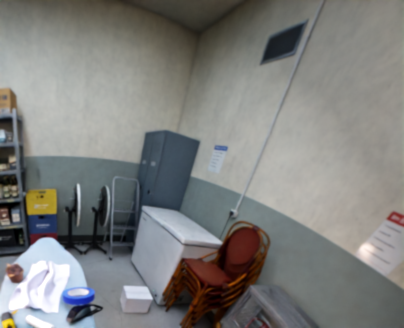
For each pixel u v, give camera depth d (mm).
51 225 2388
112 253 2793
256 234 1099
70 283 782
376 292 489
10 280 741
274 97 687
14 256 2513
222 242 1532
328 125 490
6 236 2367
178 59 1142
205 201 1749
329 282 737
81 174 2183
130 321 1848
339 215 607
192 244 1454
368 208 457
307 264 867
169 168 1791
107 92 1422
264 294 975
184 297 1992
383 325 463
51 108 1476
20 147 1746
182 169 1808
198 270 1339
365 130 350
